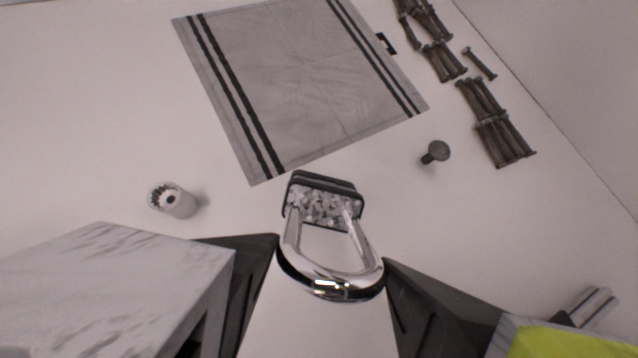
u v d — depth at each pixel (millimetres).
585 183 373
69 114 280
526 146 365
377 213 298
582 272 314
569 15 352
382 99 368
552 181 364
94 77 303
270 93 337
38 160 257
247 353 224
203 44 350
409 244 290
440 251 293
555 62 385
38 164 255
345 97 357
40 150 261
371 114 353
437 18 450
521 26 409
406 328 68
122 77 310
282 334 234
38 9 327
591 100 362
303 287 71
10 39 304
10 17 315
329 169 309
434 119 371
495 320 52
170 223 255
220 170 285
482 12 457
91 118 283
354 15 431
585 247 329
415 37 417
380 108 360
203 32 359
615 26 316
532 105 421
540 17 382
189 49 343
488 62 445
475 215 320
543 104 418
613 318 297
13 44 302
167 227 253
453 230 306
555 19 367
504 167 358
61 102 284
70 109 283
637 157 338
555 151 388
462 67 407
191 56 339
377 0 460
